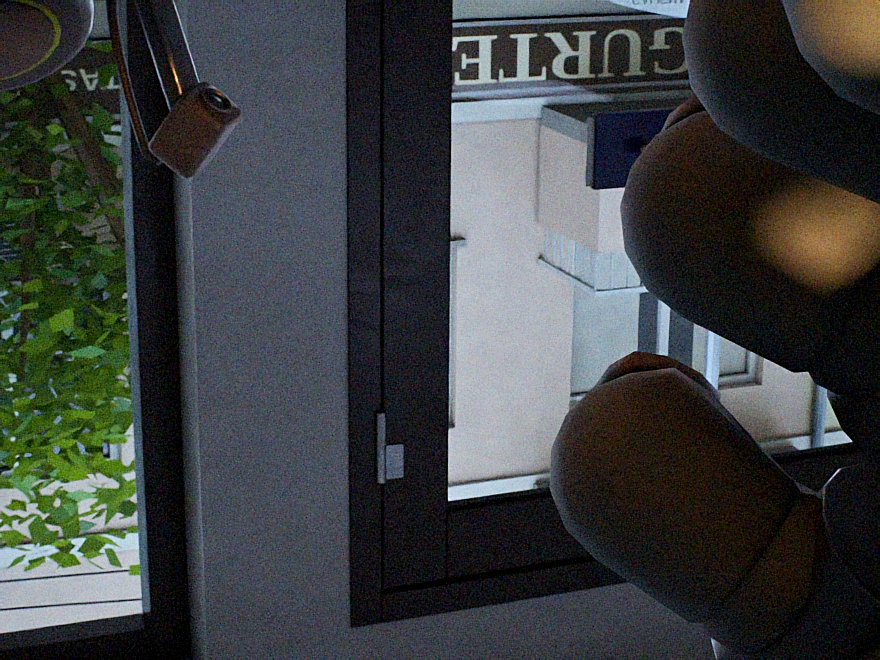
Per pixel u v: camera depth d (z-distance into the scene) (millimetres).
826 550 139
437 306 2508
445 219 2477
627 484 142
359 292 2454
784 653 143
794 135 116
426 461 2567
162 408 2499
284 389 2457
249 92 2328
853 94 94
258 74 2326
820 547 140
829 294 131
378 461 2524
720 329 138
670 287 136
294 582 2542
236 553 2498
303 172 2384
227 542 2488
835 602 139
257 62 2321
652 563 143
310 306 2438
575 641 2739
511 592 2669
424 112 2424
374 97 2386
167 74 589
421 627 2635
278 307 2422
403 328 2498
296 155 2374
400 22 2377
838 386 137
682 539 141
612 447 142
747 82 115
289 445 2482
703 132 135
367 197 2421
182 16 2292
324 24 2339
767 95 115
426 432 2554
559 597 2707
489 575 2656
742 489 141
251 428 2456
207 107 588
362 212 2424
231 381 2427
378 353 2488
